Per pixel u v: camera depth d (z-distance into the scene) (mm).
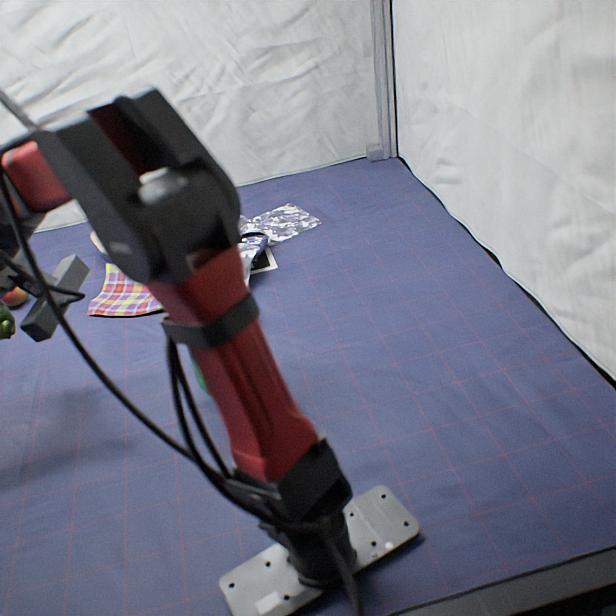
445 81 1008
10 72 1115
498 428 721
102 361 924
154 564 644
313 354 870
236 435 525
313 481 538
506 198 901
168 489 718
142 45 1137
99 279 1113
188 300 442
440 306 915
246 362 480
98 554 663
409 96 1187
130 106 443
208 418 800
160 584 625
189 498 704
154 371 889
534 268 880
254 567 614
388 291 963
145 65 1157
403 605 574
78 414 840
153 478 734
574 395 745
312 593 584
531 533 612
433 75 1059
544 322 855
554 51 707
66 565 657
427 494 664
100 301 1041
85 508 713
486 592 576
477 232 1031
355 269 1023
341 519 577
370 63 1254
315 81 1245
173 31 1139
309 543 547
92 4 1085
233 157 1301
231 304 465
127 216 405
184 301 442
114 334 974
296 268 1051
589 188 700
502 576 582
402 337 872
